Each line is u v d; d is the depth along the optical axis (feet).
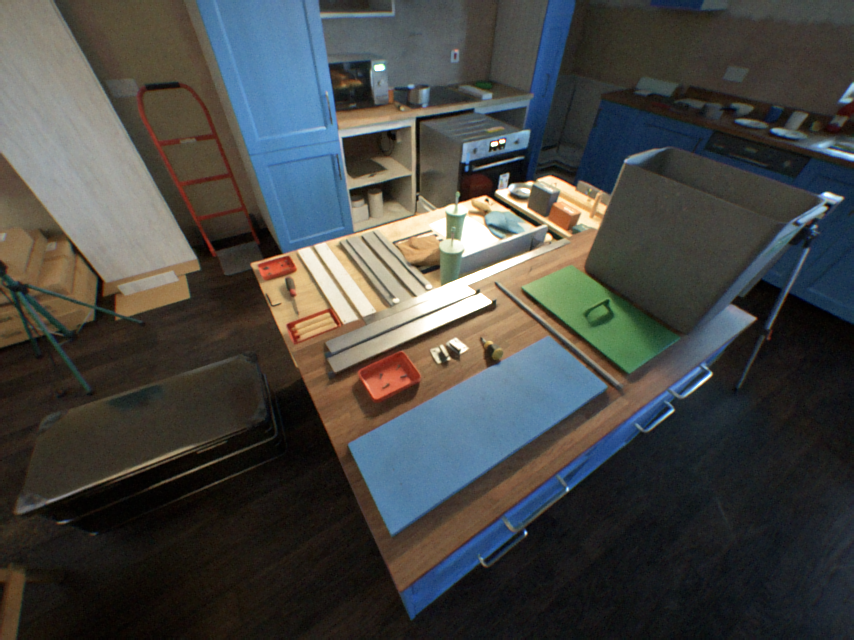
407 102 8.647
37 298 6.442
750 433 5.782
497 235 5.114
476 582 4.285
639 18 10.125
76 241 7.422
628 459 5.424
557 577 4.339
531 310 3.339
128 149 7.053
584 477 4.766
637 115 9.330
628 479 5.207
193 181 7.761
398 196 10.496
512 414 2.514
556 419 2.493
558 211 5.188
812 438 5.743
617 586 4.288
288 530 4.638
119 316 6.741
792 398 6.288
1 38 5.540
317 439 5.544
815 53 7.656
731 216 2.537
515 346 3.057
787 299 8.256
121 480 4.037
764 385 6.478
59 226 7.569
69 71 6.092
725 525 4.795
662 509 4.923
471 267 4.542
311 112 7.063
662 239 3.018
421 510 2.052
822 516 4.903
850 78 7.387
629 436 4.921
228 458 4.734
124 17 6.259
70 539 4.512
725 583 4.333
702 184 3.235
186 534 4.580
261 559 4.404
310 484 5.058
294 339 3.636
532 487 2.218
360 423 2.505
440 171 8.337
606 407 2.643
